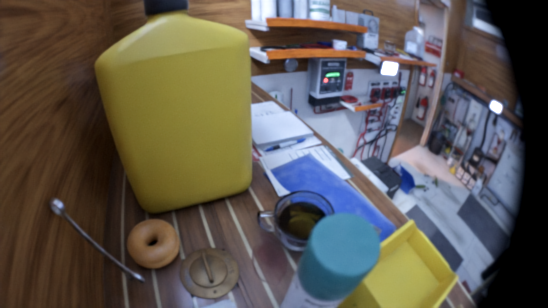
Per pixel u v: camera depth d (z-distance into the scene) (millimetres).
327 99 1296
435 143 2128
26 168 187
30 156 200
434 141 2140
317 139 638
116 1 745
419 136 2569
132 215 441
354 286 140
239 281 321
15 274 111
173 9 272
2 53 134
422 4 1977
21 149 181
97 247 263
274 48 1023
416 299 220
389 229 357
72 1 336
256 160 574
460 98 1722
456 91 1910
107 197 483
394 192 1564
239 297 298
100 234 375
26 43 186
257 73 1151
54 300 153
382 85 1470
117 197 485
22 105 189
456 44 1606
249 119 396
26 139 195
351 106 1311
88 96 467
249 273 333
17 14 147
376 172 1621
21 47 174
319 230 166
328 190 466
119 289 300
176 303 289
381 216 387
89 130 449
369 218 389
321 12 878
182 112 340
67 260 223
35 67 219
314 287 155
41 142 234
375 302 180
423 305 191
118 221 426
